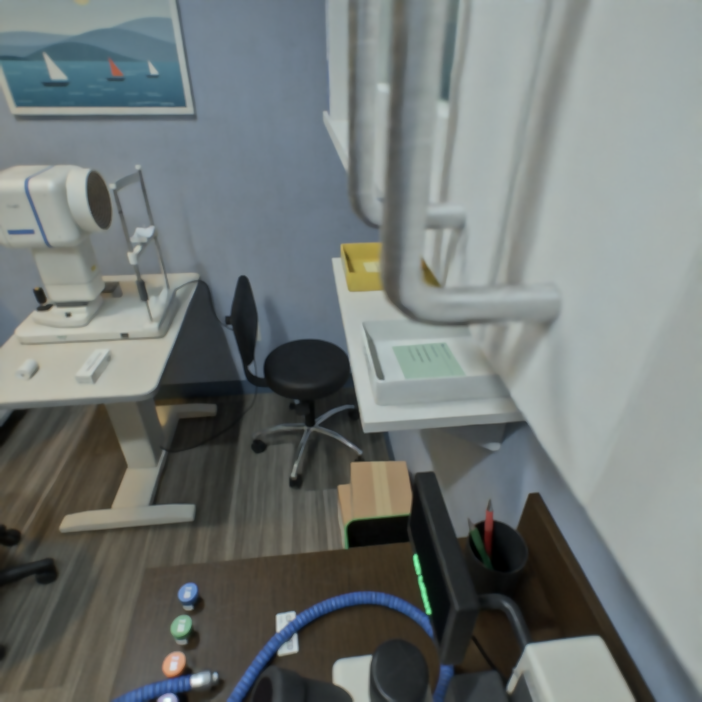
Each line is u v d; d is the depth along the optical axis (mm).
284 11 1558
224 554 1672
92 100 1626
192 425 2247
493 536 679
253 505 1854
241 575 688
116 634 1440
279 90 1687
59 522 1779
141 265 1996
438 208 135
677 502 62
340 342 2342
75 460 2048
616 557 75
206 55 1602
